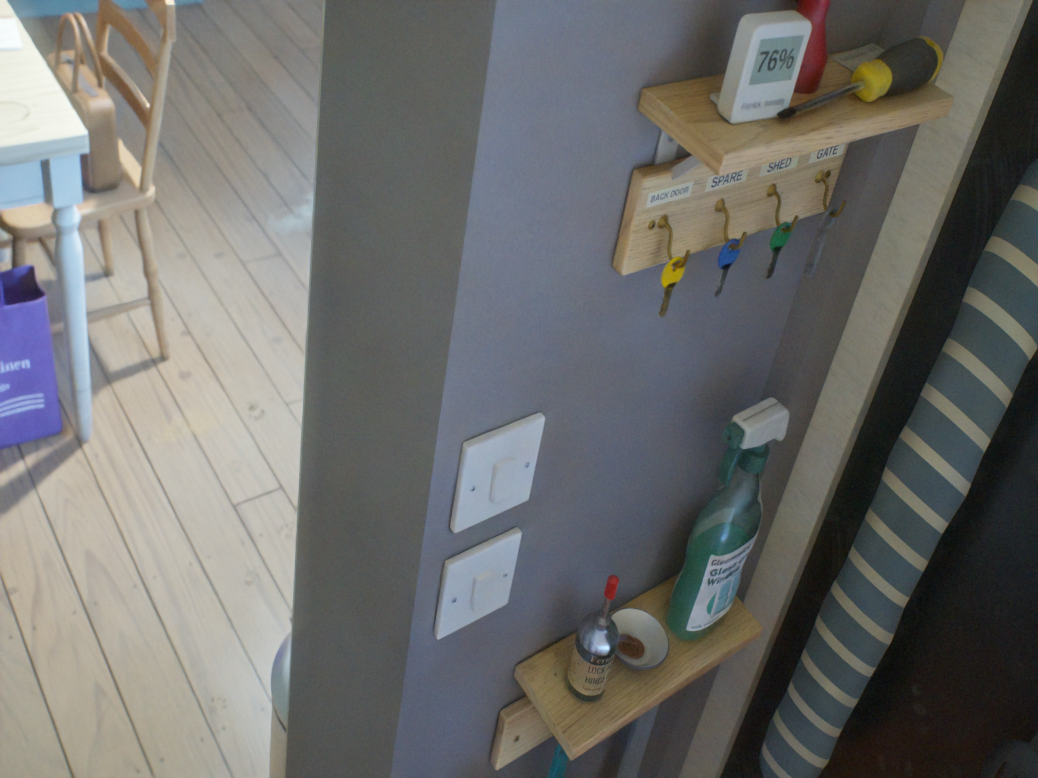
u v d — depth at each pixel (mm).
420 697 1041
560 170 783
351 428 983
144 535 2508
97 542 2467
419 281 821
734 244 984
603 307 904
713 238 925
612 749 1430
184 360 2971
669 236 860
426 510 893
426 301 819
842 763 1301
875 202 1039
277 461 2765
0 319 2433
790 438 1195
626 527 1132
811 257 1079
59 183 2285
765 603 1325
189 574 2453
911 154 1028
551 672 1129
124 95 2729
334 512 1059
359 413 962
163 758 2121
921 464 1006
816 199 1002
